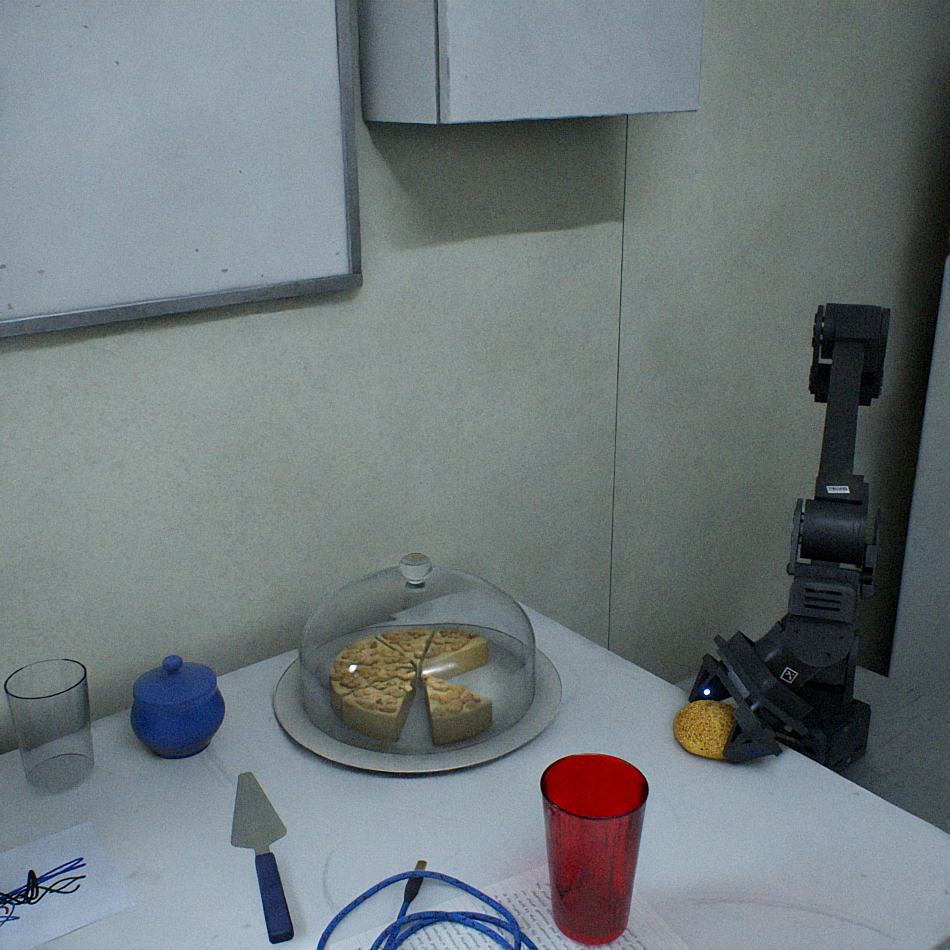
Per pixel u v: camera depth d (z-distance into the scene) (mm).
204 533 1171
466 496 1393
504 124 1275
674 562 1702
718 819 959
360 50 1131
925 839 934
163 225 1038
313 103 1101
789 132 1598
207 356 1119
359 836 943
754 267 1631
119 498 1101
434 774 1025
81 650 1119
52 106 950
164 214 1036
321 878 895
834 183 1698
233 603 1218
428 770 1009
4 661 1072
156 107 1005
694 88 1238
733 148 1532
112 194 1001
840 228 1739
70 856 925
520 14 1064
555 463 1478
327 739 1060
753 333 1672
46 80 942
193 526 1161
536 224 1345
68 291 1000
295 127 1096
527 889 879
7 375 1002
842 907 859
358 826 956
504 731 1068
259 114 1069
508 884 884
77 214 987
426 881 890
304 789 1006
